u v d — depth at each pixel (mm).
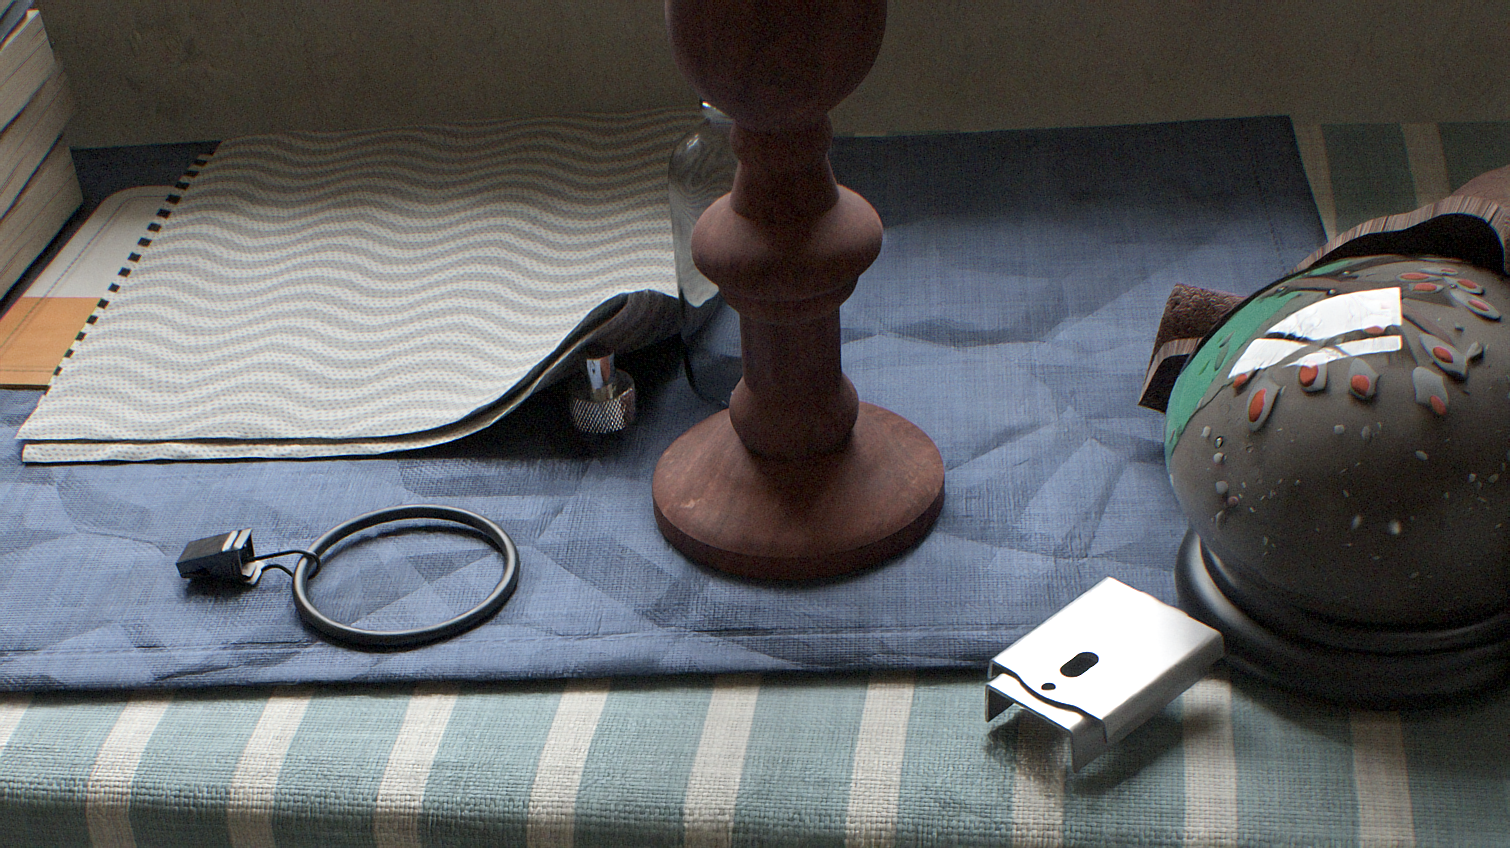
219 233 704
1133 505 543
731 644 514
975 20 757
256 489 591
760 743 490
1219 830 455
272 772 501
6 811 510
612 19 780
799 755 485
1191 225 656
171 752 509
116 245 715
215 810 500
